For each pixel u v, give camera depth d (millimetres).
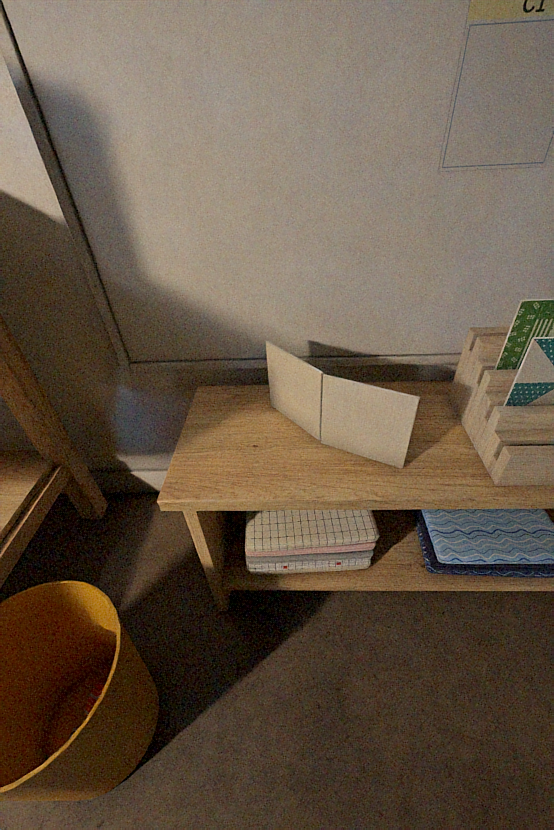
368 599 925
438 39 509
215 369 923
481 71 527
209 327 794
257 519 807
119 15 501
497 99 546
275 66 530
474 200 631
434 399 795
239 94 550
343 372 920
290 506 614
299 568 830
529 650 824
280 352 679
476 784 664
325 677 801
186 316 779
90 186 631
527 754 692
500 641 840
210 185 626
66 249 747
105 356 907
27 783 462
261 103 556
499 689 771
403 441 606
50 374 945
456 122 564
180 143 590
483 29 501
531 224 652
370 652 834
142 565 1023
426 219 651
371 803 652
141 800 667
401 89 542
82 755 516
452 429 719
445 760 691
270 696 779
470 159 593
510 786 661
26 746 680
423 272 710
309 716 750
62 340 881
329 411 644
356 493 608
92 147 596
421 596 925
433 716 741
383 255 692
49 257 758
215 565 792
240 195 634
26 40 519
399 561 873
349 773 683
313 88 544
